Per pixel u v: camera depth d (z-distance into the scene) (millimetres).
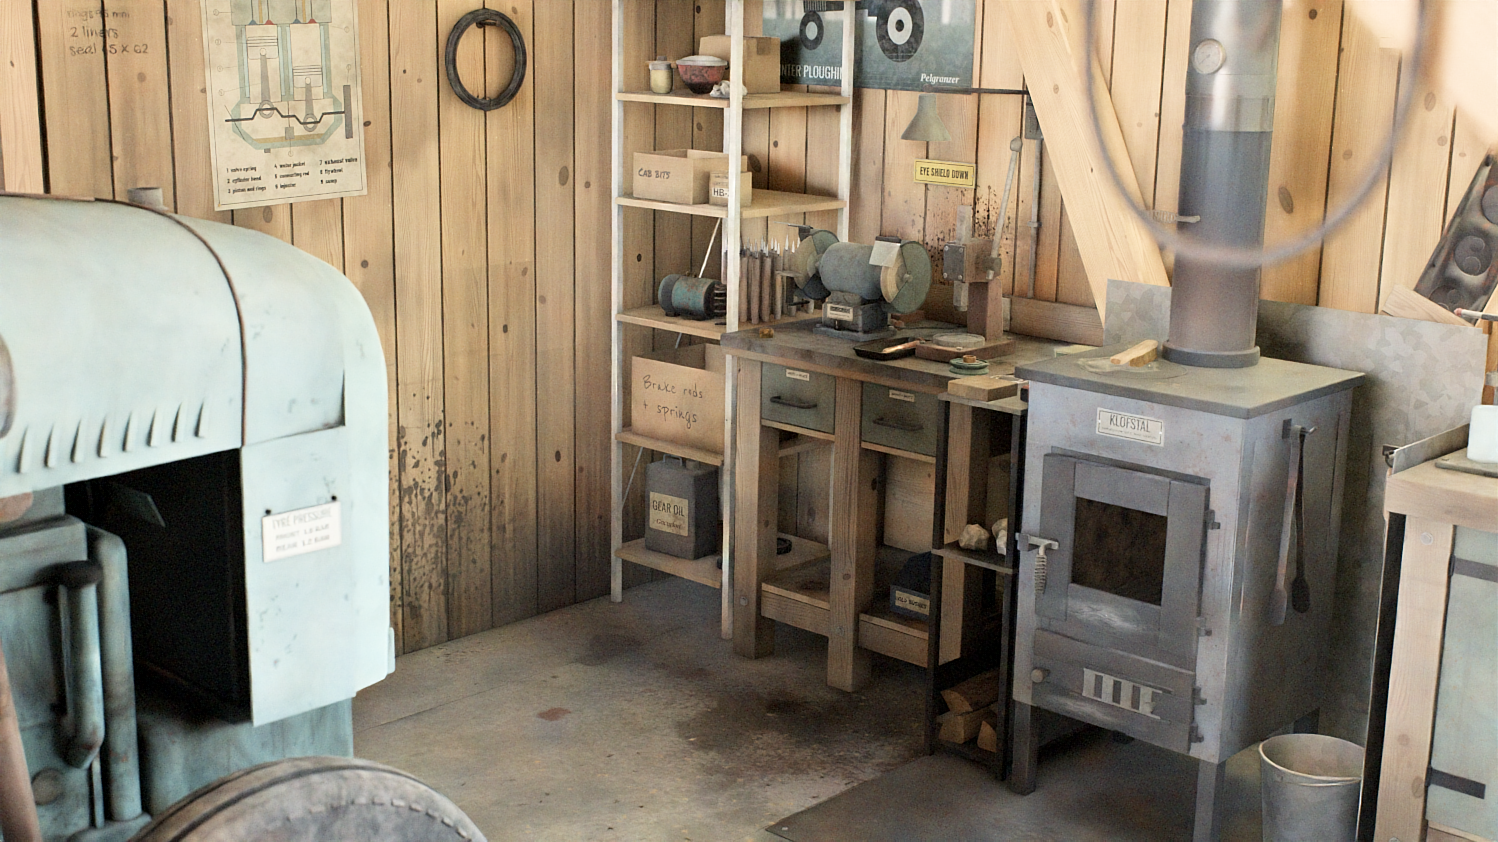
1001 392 4091
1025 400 4061
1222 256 885
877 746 4384
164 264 2538
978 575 4454
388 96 4592
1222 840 3921
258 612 2717
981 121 4874
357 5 4483
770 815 4006
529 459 5133
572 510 5285
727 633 5080
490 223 4894
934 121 4633
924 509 5139
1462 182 4045
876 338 4744
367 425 2822
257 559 2700
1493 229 3920
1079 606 3904
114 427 2465
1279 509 3775
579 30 5007
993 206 4890
